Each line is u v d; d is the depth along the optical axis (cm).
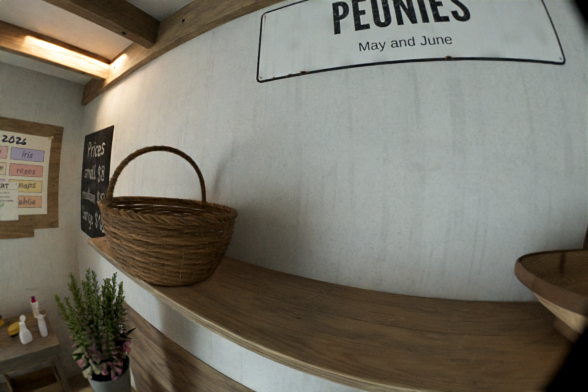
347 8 46.5
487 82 31.5
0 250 88.6
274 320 31.3
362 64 44.7
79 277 141.2
